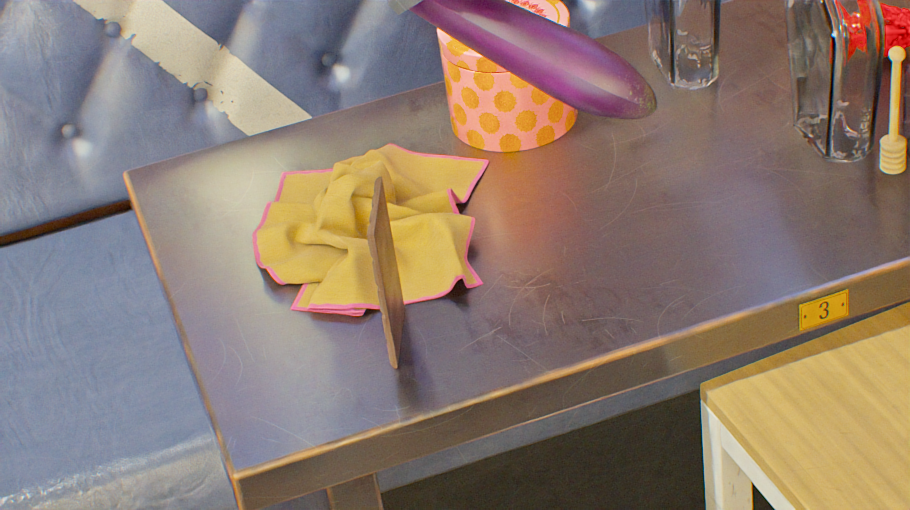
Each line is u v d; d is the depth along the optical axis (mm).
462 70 1505
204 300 1422
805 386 1348
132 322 1916
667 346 1325
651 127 1541
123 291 1960
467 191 1492
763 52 1615
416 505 1985
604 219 1444
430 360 1332
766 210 1429
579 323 1345
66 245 2038
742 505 1416
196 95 2061
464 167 1524
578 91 1218
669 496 2108
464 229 1424
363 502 1393
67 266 2007
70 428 1790
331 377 1330
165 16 1981
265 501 1280
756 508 2169
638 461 2060
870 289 1361
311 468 1277
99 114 2014
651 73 1609
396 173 1503
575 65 1214
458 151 1546
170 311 1431
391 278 1326
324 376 1331
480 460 1862
